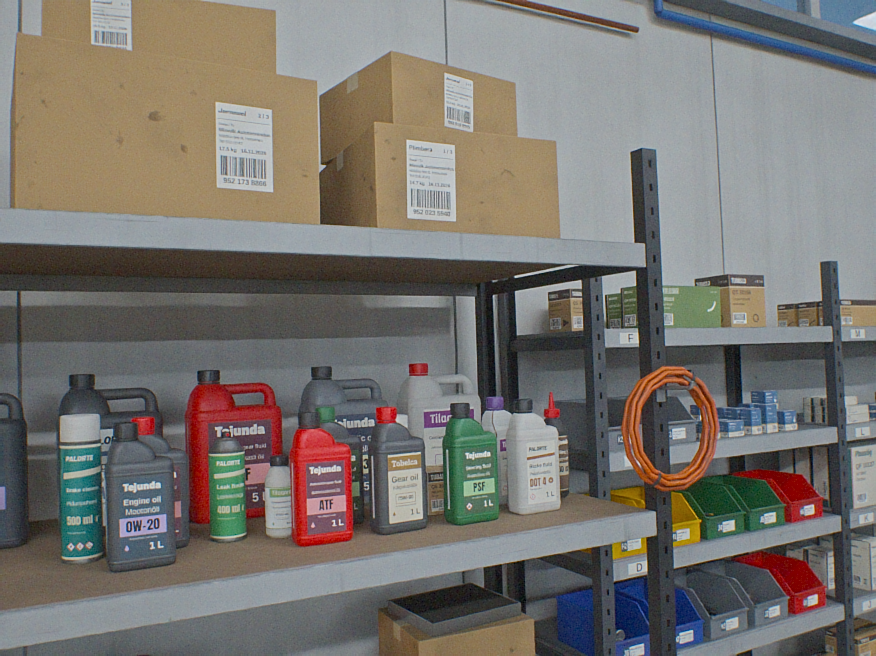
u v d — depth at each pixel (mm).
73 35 1281
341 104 1629
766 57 2980
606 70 2585
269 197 1348
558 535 1424
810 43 3117
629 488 2297
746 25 2935
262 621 1947
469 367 2273
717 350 2763
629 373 2561
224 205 1306
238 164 1321
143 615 1080
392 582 1262
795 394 2952
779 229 2958
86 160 1195
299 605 1995
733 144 2861
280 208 1357
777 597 2295
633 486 2545
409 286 2063
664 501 1571
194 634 1867
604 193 2551
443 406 1806
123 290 1724
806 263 3025
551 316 2186
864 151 3250
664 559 1539
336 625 2039
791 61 3051
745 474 2535
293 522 1348
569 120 2498
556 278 1856
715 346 2759
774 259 2935
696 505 2159
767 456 2860
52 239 1051
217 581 1132
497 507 1503
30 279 1636
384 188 1410
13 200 1213
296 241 1216
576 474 2437
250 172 1332
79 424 1259
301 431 1348
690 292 2147
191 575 1165
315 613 2014
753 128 2920
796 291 2987
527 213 1531
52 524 1577
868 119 3278
